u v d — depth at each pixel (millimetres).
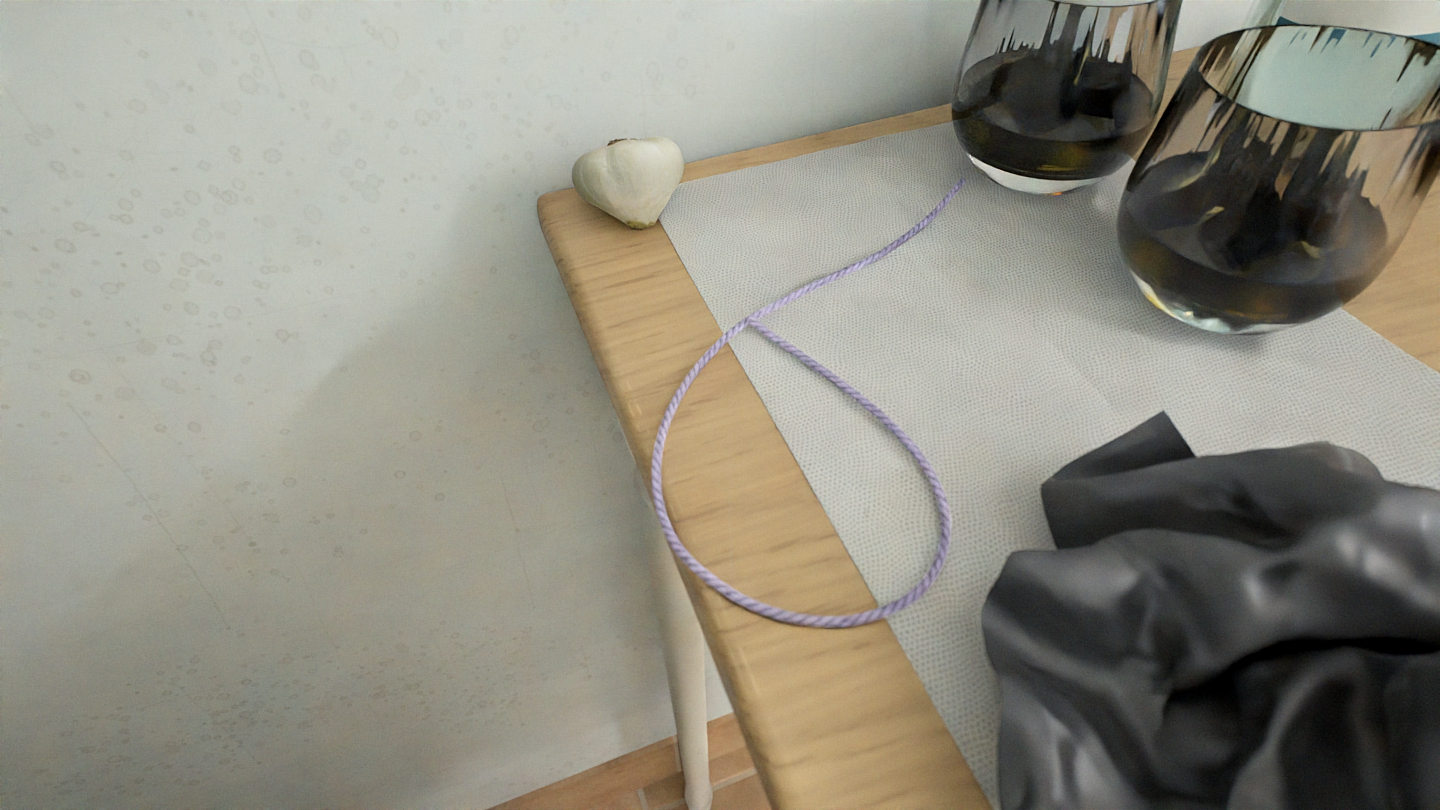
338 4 354
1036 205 406
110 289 399
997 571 270
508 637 694
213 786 682
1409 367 328
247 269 414
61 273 387
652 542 581
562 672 759
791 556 276
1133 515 256
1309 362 331
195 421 460
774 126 465
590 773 898
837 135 457
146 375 433
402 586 606
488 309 478
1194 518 247
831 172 430
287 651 608
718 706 918
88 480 461
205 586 540
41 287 389
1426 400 316
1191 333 343
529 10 382
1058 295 360
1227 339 340
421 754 763
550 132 422
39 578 493
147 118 358
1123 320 349
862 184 421
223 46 350
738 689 249
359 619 613
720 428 315
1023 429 310
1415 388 321
